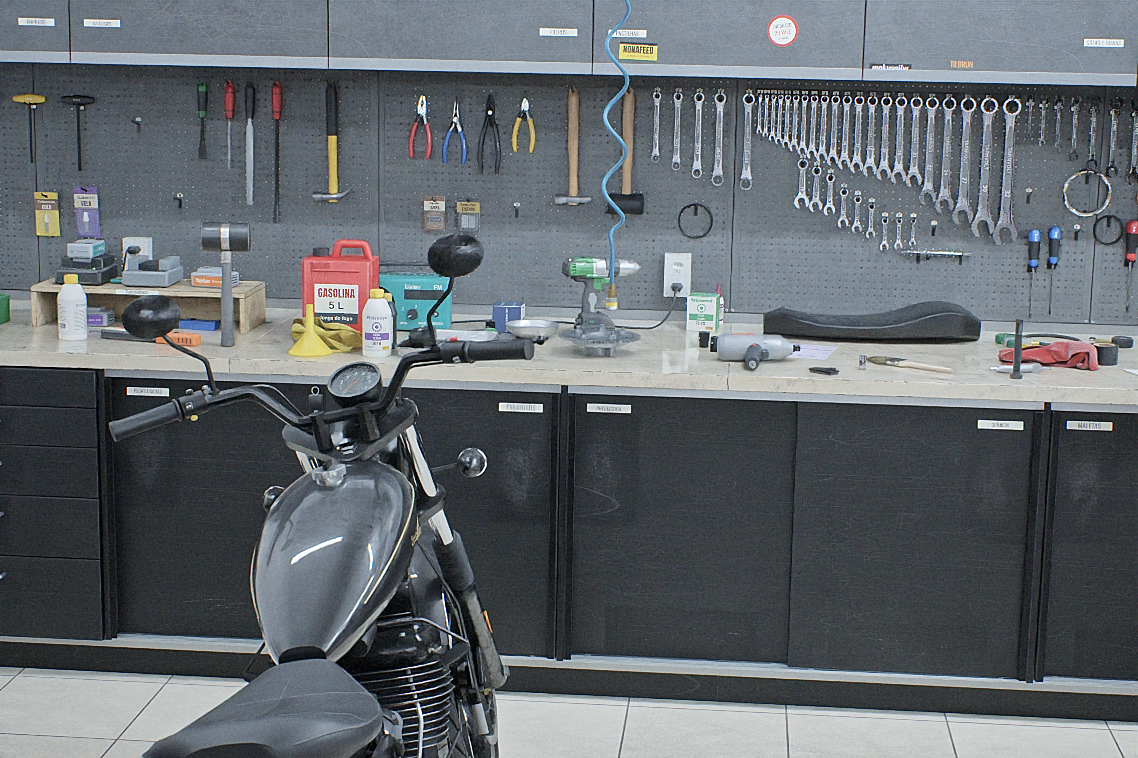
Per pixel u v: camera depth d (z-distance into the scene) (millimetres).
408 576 3673
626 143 5578
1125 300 5585
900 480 4913
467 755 4019
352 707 2886
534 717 4975
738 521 5001
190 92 5718
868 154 5553
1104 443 4879
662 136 5618
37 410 5058
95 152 5777
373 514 3376
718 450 4971
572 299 5730
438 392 4978
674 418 4966
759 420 4947
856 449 4908
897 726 4960
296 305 5812
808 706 5091
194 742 2708
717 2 5166
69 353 5027
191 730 2738
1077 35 5099
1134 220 5541
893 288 5639
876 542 4948
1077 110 5483
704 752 4762
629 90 5556
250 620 5171
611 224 5678
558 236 5699
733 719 4987
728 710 5051
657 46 5202
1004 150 5538
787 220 5630
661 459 4989
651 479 5001
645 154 5632
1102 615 4961
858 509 4936
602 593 5070
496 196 5693
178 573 5165
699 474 4987
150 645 5171
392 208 5728
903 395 4852
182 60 5323
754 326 5648
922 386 4843
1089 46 5101
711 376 4887
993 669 4982
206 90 5684
